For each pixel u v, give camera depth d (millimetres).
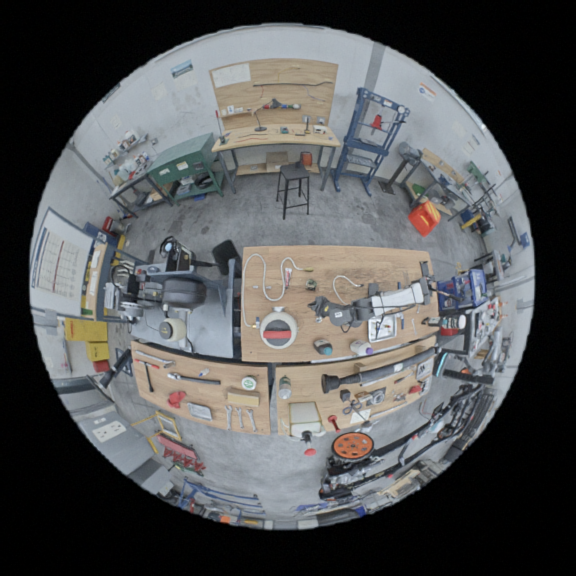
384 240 1844
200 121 1095
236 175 2180
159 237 1926
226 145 1203
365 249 844
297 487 761
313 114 1161
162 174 1311
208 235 1891
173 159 1144
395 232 1881
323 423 629
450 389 1094
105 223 1578
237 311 1288
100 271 813
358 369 665
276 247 851
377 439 1074
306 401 680
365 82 482
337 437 1130
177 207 2061
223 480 775
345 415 637
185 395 672
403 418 1135
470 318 735
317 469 959
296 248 848
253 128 1309
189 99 685
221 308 821
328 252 841
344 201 2004
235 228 1903
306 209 1961
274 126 1310
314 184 2089
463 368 1138
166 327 446
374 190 2091
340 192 2051
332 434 1202
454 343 1371
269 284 801
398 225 1915
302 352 713
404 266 815
